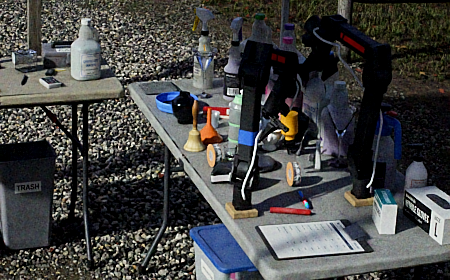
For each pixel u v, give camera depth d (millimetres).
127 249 4748
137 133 6277
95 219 5077
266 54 3061
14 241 4632
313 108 3829
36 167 4558
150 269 4563
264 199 3275
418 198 3124
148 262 4513
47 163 4573
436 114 6989
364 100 3181
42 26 8778
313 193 3342
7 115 6466
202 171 3478
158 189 5464
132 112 6653
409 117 6880
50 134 6201
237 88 4223
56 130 6245
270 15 9705
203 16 4332
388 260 2913
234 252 4227
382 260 2907
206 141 3732
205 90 4367
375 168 3341
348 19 7984
